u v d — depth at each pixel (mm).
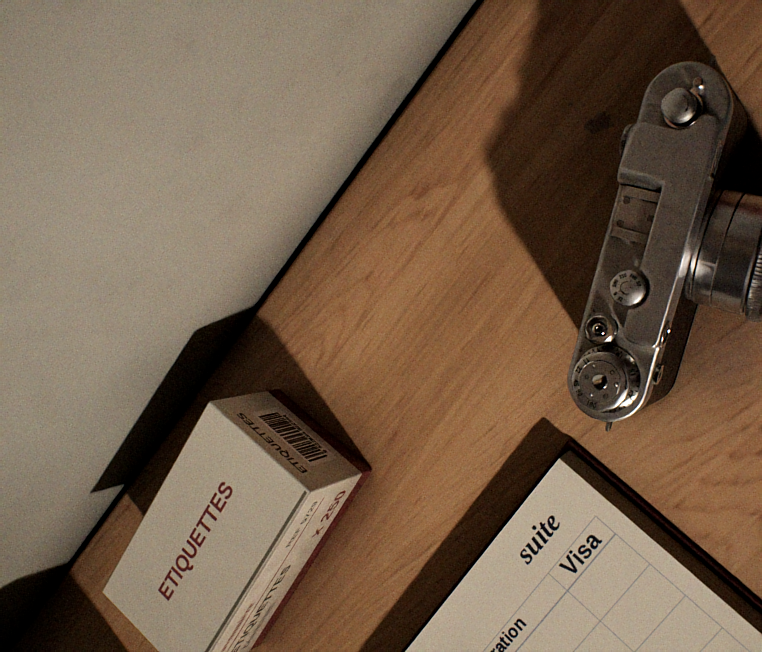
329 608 514
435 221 477
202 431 468
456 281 474
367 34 421
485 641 458
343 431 505
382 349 493
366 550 502
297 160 454
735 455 420
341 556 509
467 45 466
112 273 410
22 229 349
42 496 511
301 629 522
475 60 464
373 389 496
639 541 425
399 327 488
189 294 470
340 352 504
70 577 594
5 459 456
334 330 505
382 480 496
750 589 420
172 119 366
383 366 493
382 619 500
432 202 478
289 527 449
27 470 479
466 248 471
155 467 561
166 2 321
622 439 441
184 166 393
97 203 370
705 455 426
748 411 417
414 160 481
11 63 292
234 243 467
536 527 445
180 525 476
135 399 508
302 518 456
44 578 590
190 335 502
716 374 422
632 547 426
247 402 486
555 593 442
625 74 434
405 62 461
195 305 483
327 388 508
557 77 447
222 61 363
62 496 528
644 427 437
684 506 431
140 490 567
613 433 443
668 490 433
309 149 454
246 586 461
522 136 456
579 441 450
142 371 492
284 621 527
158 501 482
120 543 575
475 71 465
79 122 331
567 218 448
